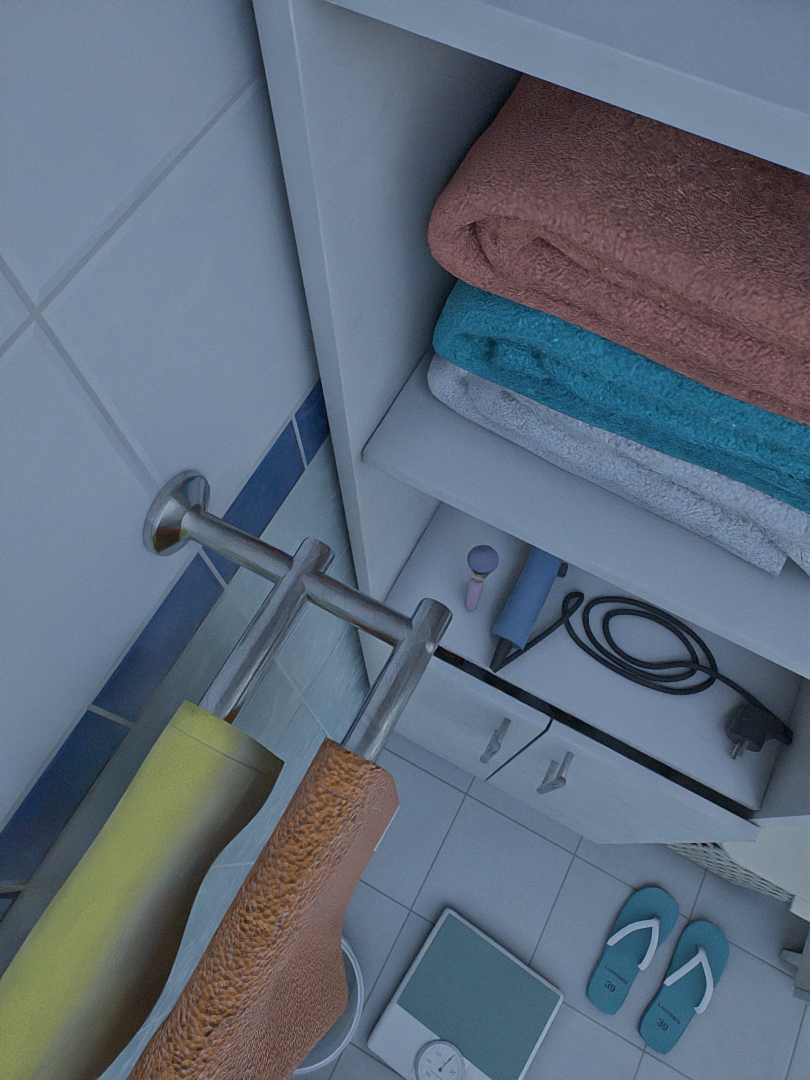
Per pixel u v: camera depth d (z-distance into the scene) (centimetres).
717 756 80.9
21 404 24.5
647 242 33.4
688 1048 139.2
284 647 67.2
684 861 151.8
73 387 26.4
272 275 35.4
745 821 80.2
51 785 38.5
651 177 34.8
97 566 33.1
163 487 35.1
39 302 23.2
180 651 45.9
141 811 29.9
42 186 21.4
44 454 26.6
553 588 88.4
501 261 38.0
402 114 34.3
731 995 142.6
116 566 34.5
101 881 28.9
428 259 46.8
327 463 55.1
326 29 26.0
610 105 36.6
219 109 26.7
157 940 36.4
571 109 37.6
